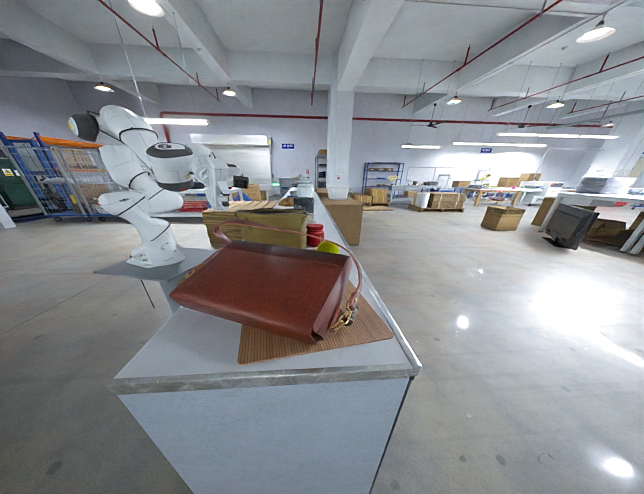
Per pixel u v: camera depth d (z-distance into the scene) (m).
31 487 0.696
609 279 2.159
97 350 1.231
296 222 0.688
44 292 1.808
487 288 1.958
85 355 1.196
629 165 7.256
